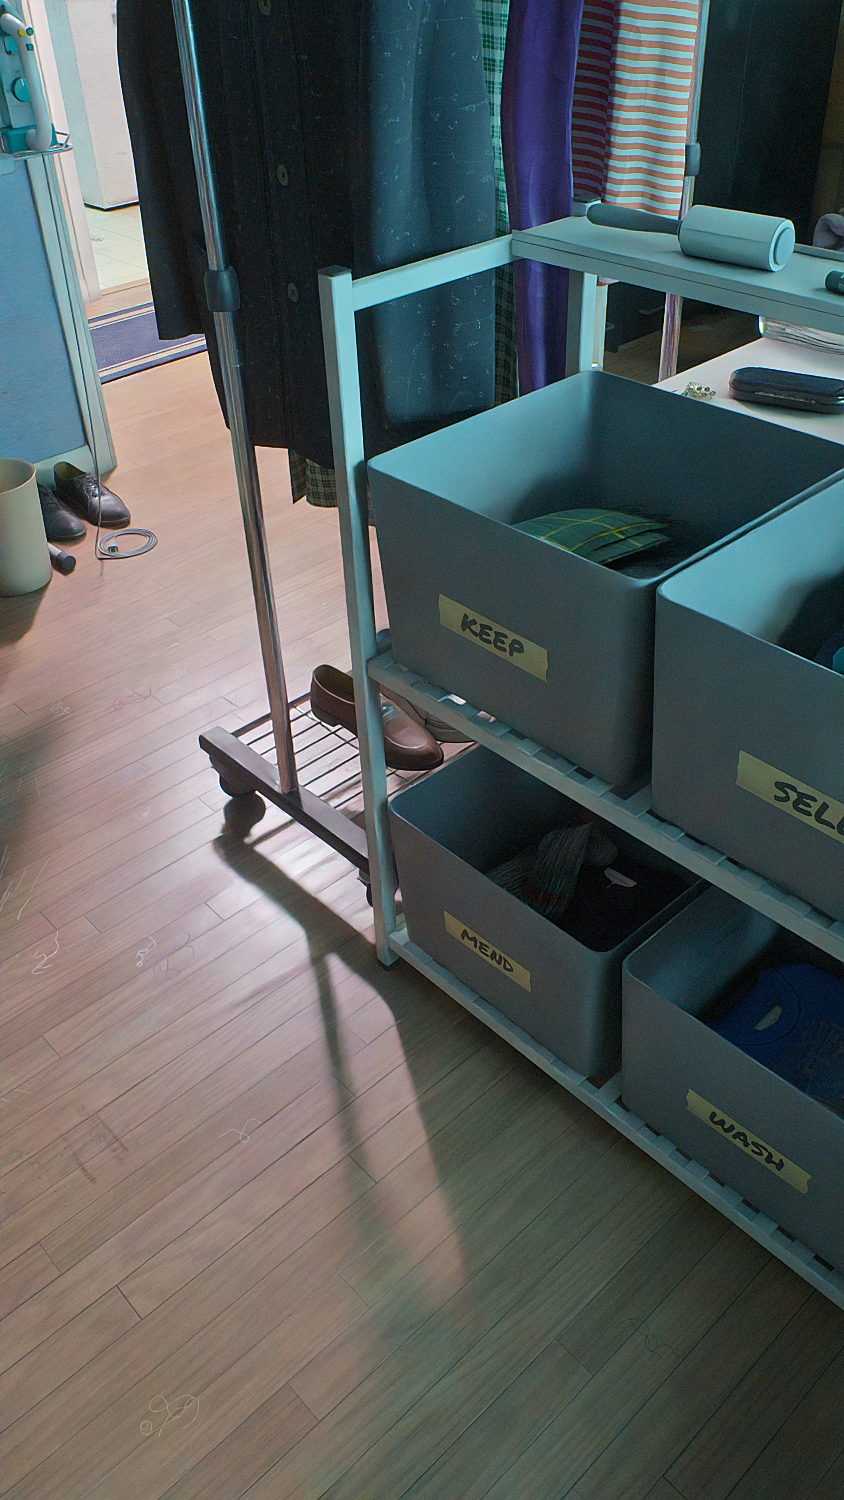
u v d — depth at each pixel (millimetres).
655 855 1741
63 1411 1258
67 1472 1210
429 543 1213
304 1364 1289
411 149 1211
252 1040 1646
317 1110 1550
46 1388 1278
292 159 1352
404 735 1910
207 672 2393
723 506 1373
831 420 1456
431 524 1194
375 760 1494
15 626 2565
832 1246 1251
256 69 1344
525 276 1513
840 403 1454
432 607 1266
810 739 947
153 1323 1331
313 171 1344
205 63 1430
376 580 2669
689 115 1815
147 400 3611
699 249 1154
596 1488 1181
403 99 1140
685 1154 1479
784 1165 1242
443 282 1227
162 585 2686
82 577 2730
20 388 2942
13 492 2522
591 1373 1271
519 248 1257
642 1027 1320
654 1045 1320
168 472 3180
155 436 3382
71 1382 1282
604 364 3717
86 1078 1604
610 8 1412
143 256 4933
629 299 3696
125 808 2059
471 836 1699
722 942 1480
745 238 1113
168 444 3333
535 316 1538
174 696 2328
